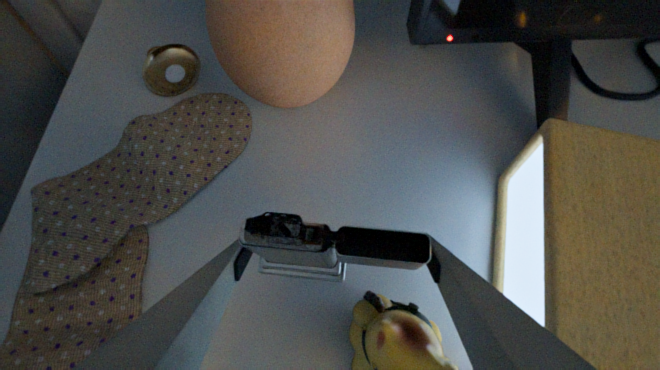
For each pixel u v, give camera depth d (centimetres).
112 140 30.5
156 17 38.3
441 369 15.7
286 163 29.3
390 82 33.5
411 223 26.6
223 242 26.0
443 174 28.7
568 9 25.3
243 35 23.8
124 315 23.3
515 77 33.7
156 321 10.2
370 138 30.4
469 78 33.7
